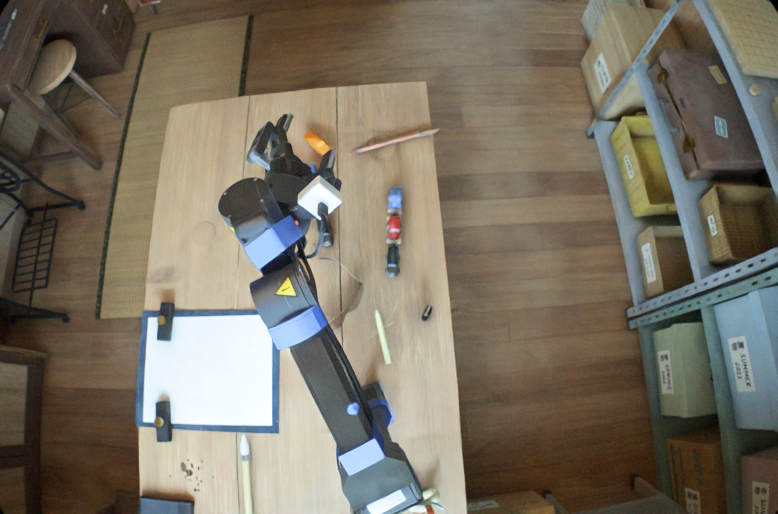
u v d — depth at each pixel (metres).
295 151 1.071
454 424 0.883
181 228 1.016
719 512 1.107
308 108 1.108
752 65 0.912
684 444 1.308
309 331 0.424
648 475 1.475
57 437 1.531
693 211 1.252
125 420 1.559
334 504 0.838
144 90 2.012
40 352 1.584
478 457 1.519
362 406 0.494
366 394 0.762
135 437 1.541
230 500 0.839
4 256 1.684
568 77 1.999
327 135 1.083
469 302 1.686
